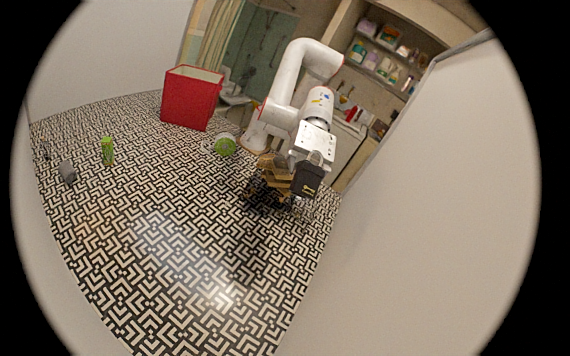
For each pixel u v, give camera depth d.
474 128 0.206
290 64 0.611
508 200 0.102
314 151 0.406
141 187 0.590
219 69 1.813
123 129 0.752
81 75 0.618
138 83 1.022
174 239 0.519
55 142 0.493
